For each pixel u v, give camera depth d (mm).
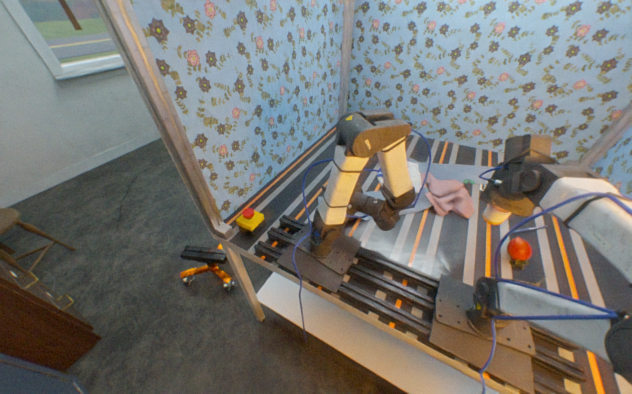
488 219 640
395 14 1062
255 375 1178
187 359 1235
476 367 514
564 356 527
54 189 2348
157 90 503
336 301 646
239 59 695
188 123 620
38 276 1617
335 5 1044
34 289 1095
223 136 735
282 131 1002
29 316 1006
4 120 1999
